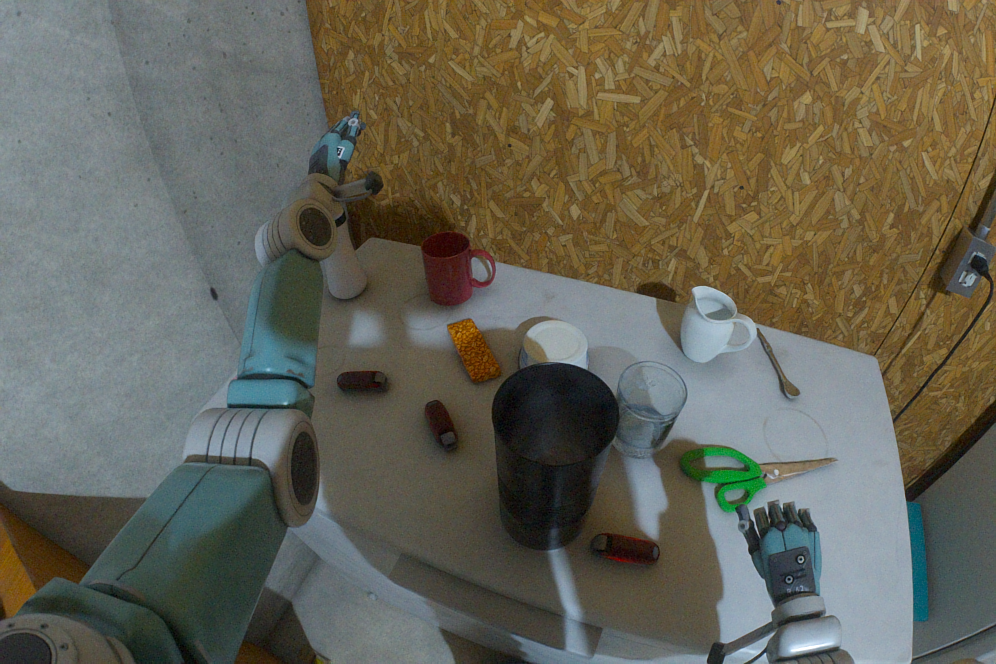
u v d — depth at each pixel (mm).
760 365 627
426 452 545
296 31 699
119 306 532
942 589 564
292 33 692
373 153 882
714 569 413
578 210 795
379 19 674
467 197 870
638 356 653
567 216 812
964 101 370
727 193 658
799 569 261
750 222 671
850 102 475
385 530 467
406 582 439
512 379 376
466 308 744
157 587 125
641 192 722
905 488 867
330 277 739
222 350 760
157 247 578
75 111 378
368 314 741
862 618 332
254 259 790
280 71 704
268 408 287
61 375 446
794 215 627
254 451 238
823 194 582
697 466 511
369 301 766
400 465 531
